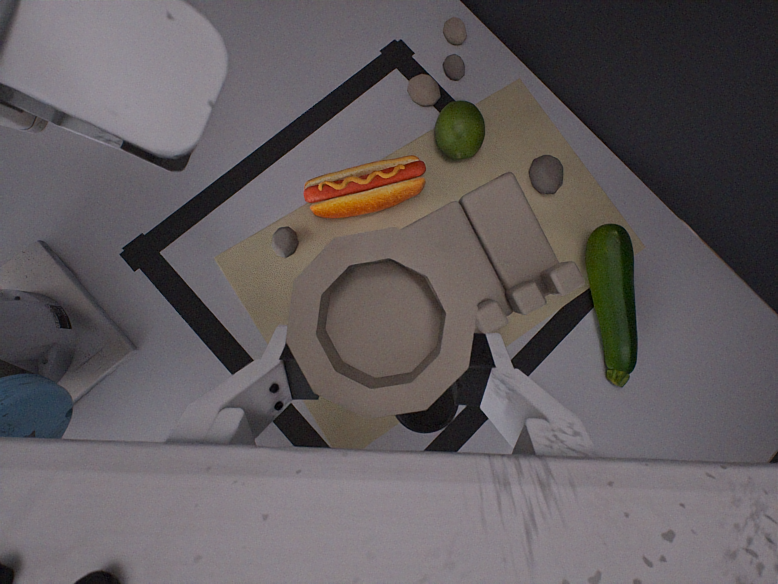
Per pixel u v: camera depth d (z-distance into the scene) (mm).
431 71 468
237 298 410
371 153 446
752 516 55
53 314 365
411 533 51
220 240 418
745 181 373
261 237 418
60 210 410
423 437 402
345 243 83
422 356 94
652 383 429
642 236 455
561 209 449
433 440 402
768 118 323
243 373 87
